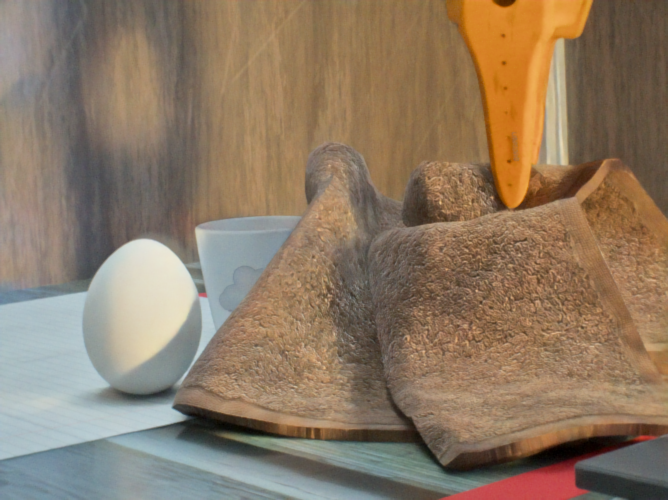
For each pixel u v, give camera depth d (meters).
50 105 0.898
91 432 0.568
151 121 0.941
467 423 0.518
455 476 0.499
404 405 0.551
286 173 1.005
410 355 0.573
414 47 1.063
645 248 0.621
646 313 0.601
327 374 0.584
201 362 0.583
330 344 0.593
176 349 0.608
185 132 0.956
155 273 0.606
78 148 0.911
